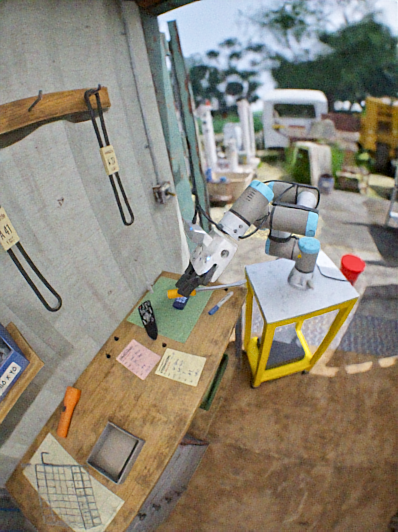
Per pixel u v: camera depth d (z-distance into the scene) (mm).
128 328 773
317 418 995
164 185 865
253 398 1230
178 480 552
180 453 501
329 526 329
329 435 870
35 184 431
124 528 192
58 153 443
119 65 525
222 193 3915
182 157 1022
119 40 460
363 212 3052
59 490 250
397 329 1300
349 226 2745
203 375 586
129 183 736
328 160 3848
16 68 222
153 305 856
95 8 271
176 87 1129
